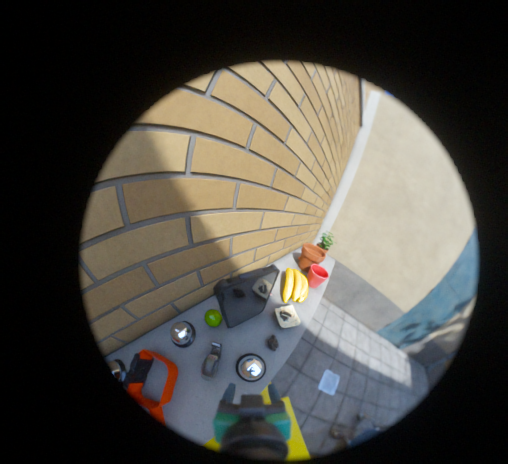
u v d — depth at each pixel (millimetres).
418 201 362
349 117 203
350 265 1062
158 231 106
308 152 263
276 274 225
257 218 309
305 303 427
